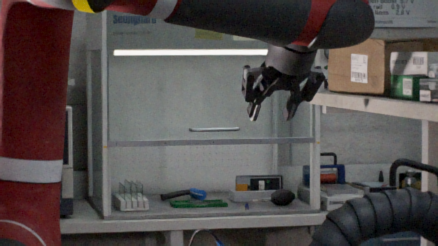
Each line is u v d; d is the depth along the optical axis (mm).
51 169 1549
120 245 3916
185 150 3847
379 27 4068
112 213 3361
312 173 3446
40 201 1539
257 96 1817
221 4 1449
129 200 3400
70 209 3339
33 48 1535
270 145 3907
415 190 1309
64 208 3335
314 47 1553
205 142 3362
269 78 1791
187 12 1441
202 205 3490
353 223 1281
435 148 2256
